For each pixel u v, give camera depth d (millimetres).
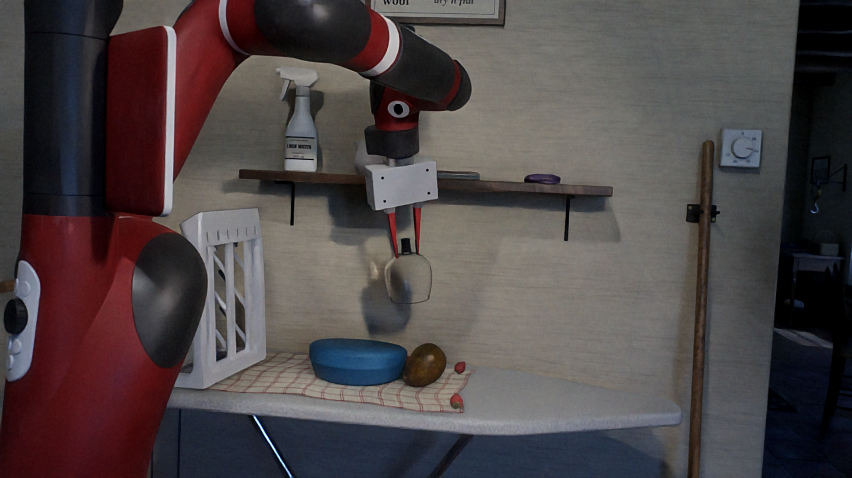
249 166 1704
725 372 1599
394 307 1682
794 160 8027
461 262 1656
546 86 1609
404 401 1294
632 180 1599
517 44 1612
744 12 1549
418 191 1376
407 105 1261
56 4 603
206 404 1268
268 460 1742
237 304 1728
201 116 923
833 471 3351
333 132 1674
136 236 698
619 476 1642
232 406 1263
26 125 619
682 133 1580
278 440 1736
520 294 1644
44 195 614
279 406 1254
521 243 1637
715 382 1603
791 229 8075
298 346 1716
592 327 1629
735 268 1583
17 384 615
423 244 1665
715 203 1580
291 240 1702
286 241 1704
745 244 1578
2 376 1815
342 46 894
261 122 1694
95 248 633
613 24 1584
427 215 1659
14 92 1765
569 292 1630
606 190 1461
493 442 1672
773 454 3539
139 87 598
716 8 1556
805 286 7304
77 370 619
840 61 6658
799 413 4248
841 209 7131
